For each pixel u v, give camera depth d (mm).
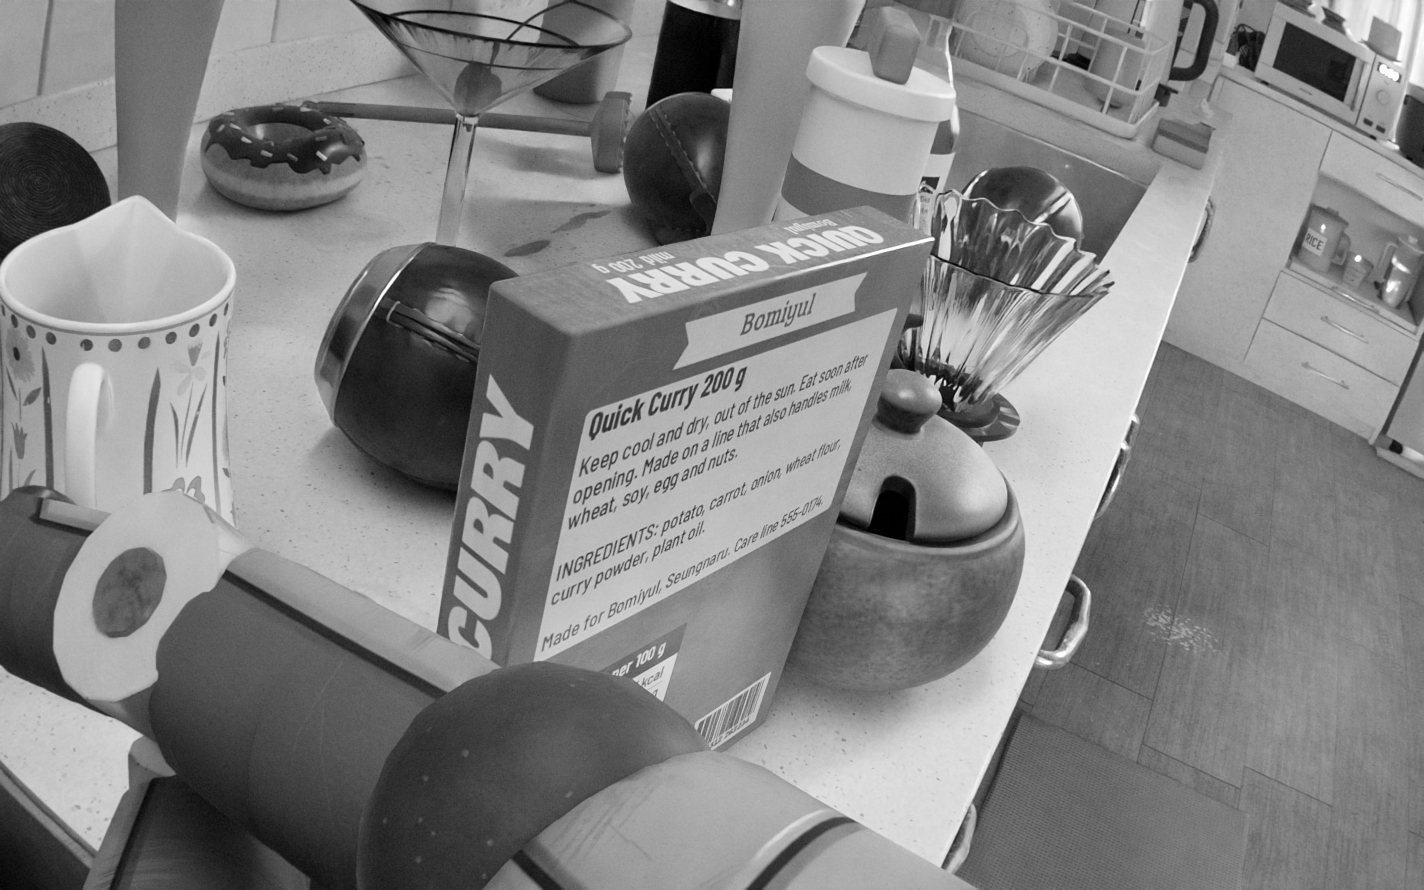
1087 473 596
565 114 907
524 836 59
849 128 422
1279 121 3101
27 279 310
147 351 288
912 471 377
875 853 56
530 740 62
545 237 685
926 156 438
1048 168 1438
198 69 398
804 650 375
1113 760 1787
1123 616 2162
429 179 724
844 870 54
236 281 554
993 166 1467
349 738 67
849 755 381
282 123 666
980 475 391
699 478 268
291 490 428
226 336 318
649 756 64
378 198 680
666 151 673
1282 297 3286
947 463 386
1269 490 2817
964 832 776
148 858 75
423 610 391
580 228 709
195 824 82
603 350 217
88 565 83
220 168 613
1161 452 2834
